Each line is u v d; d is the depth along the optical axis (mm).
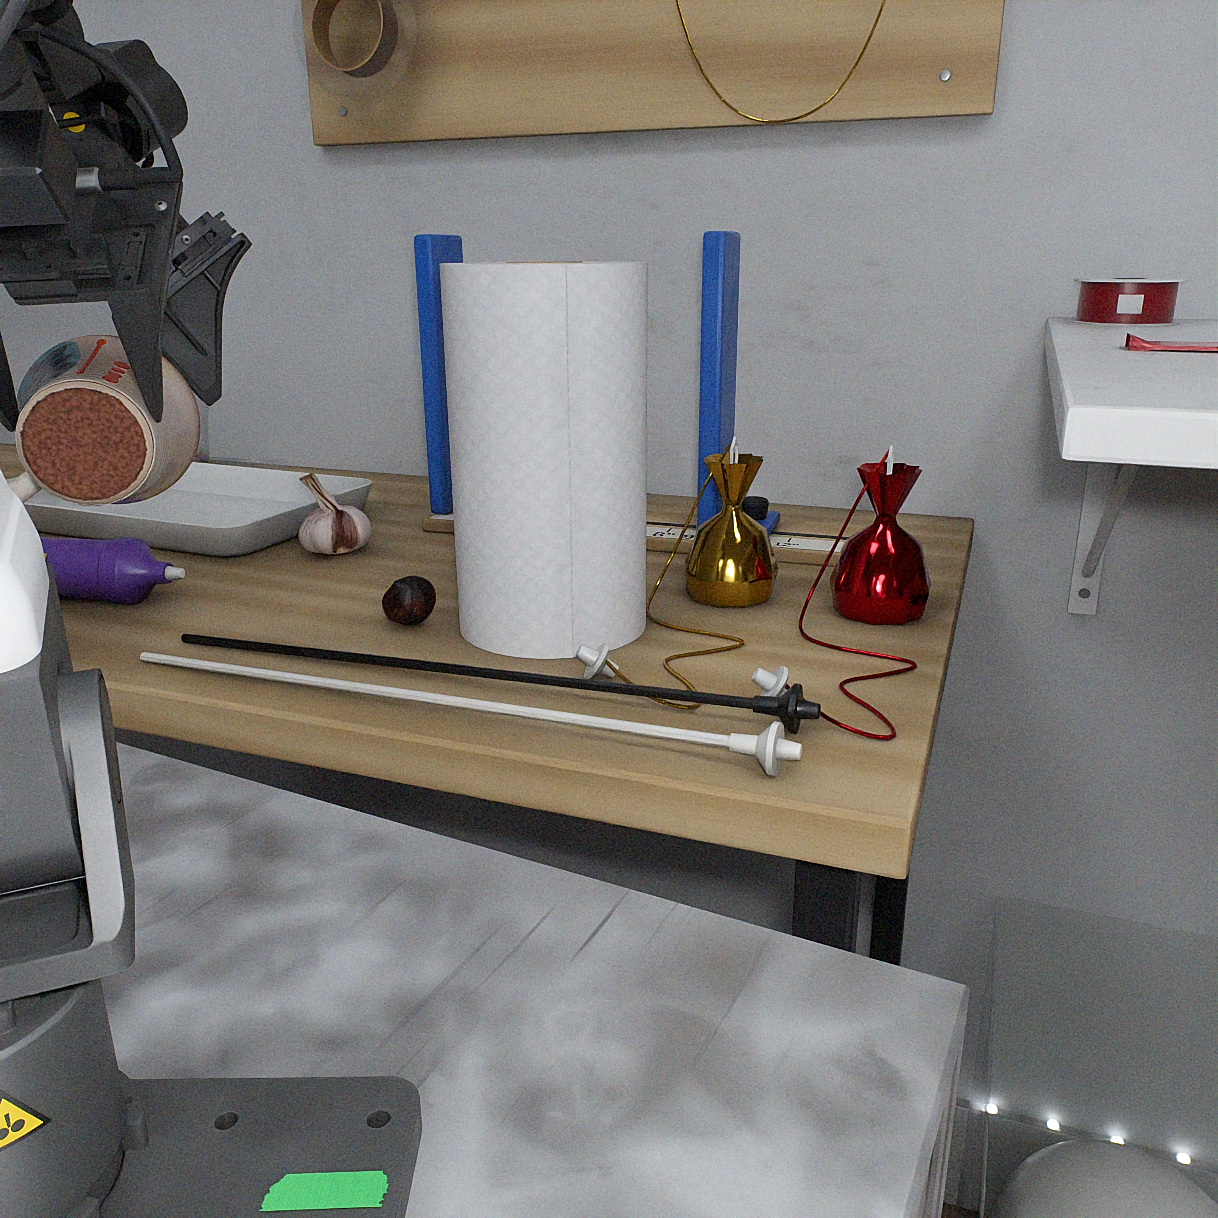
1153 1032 1058
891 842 461
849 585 694
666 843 1200
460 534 649
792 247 952
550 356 582
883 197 913
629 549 645
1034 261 886
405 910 378
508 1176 269
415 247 867
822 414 988
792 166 932
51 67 654
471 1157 275
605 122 963
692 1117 287
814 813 470
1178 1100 1070
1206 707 945
